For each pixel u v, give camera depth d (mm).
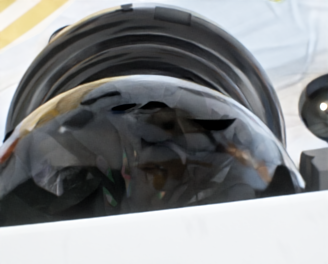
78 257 87
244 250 85
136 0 535
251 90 230
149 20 224
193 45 226
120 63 215
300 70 556
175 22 232
